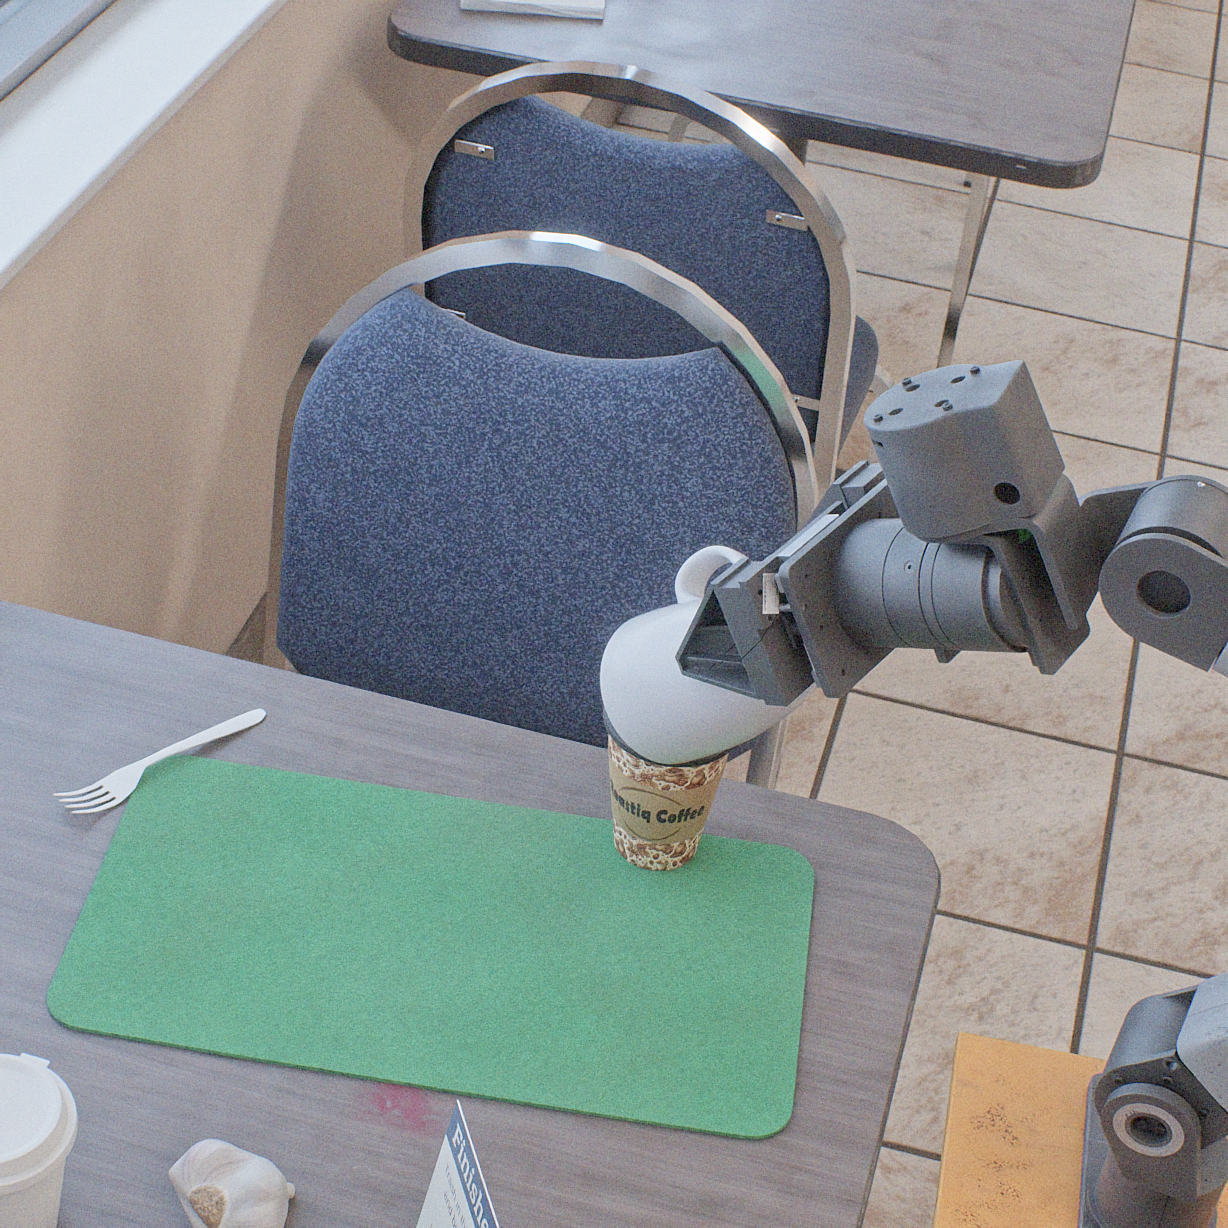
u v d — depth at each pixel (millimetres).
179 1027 1298
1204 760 2700
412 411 1747
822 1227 1226
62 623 1575
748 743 1820
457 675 1840
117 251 1991
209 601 2447
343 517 1800
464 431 1744
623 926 1388
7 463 1872
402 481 1774
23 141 1874
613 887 1413
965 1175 1254
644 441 1716
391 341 1728
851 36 2446
